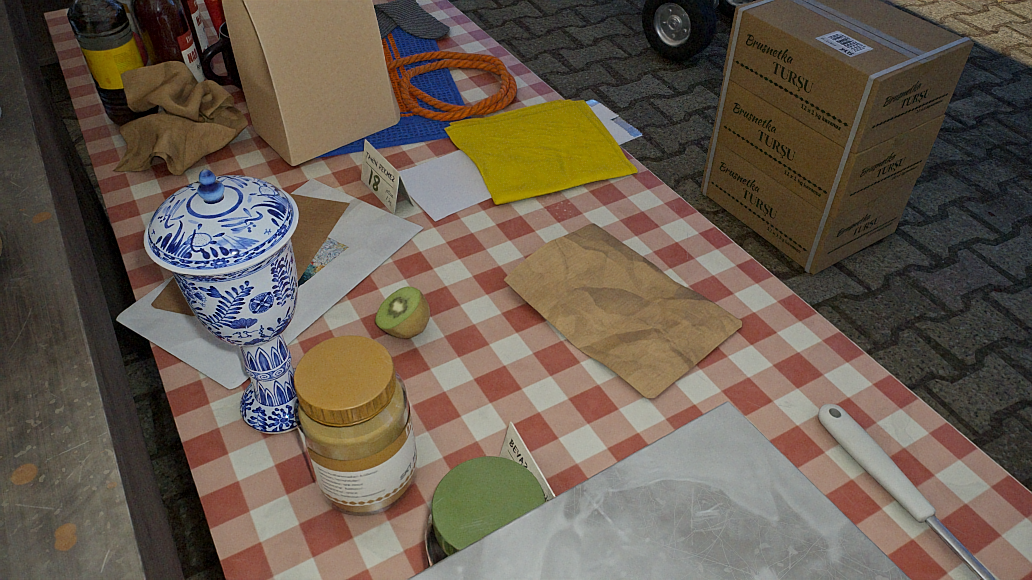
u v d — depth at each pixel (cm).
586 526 37.7
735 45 187.1
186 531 145.0
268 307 60.0
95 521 44.4
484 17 298.4
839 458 68.8
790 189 190.3
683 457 40.5
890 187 188.7
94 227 154.5
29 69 96.4
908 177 191.1
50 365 52.7
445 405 72.9
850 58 165.1
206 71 107.9
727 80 193.7
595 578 35.9
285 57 91.7
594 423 71.5
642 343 76.9
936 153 233.4
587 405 73.0
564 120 106.9
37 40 245.4
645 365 74.9
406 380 75.1
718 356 77.3
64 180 85.7
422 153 102.4
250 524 64.2
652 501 38.7
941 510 65.2
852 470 67.9
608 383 74.8
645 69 269.3
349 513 64.9
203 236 54.8
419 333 77.3
